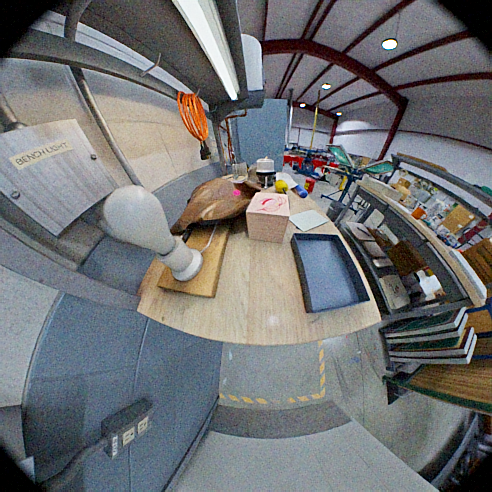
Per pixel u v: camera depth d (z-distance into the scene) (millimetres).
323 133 4830
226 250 186
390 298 464
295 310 113
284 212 138
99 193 57
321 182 3326
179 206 317
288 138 4786
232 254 179
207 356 423
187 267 129
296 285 134
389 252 758
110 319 87
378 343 403
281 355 593
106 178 60
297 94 2306
